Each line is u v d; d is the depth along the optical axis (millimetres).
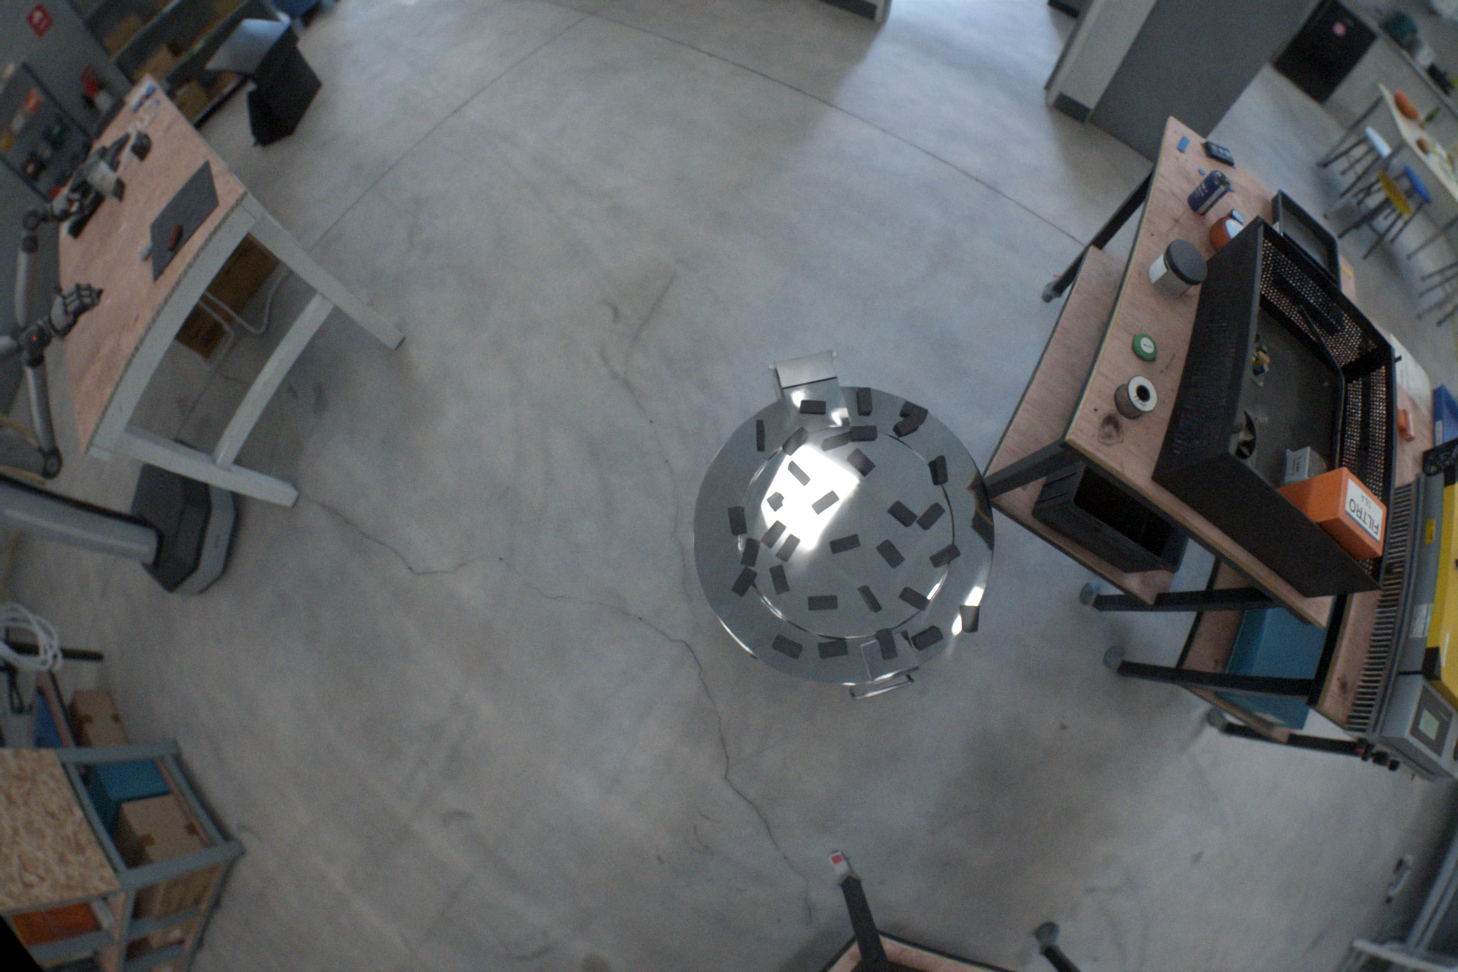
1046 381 1135
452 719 1086
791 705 1167
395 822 927
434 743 1051
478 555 1272
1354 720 421
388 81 2078
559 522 1322
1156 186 818
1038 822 1023
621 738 1112
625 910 906
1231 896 809
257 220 847
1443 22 1375
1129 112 1862
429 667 1136
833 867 988
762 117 1918
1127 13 1487
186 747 838
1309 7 2103
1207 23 1325
